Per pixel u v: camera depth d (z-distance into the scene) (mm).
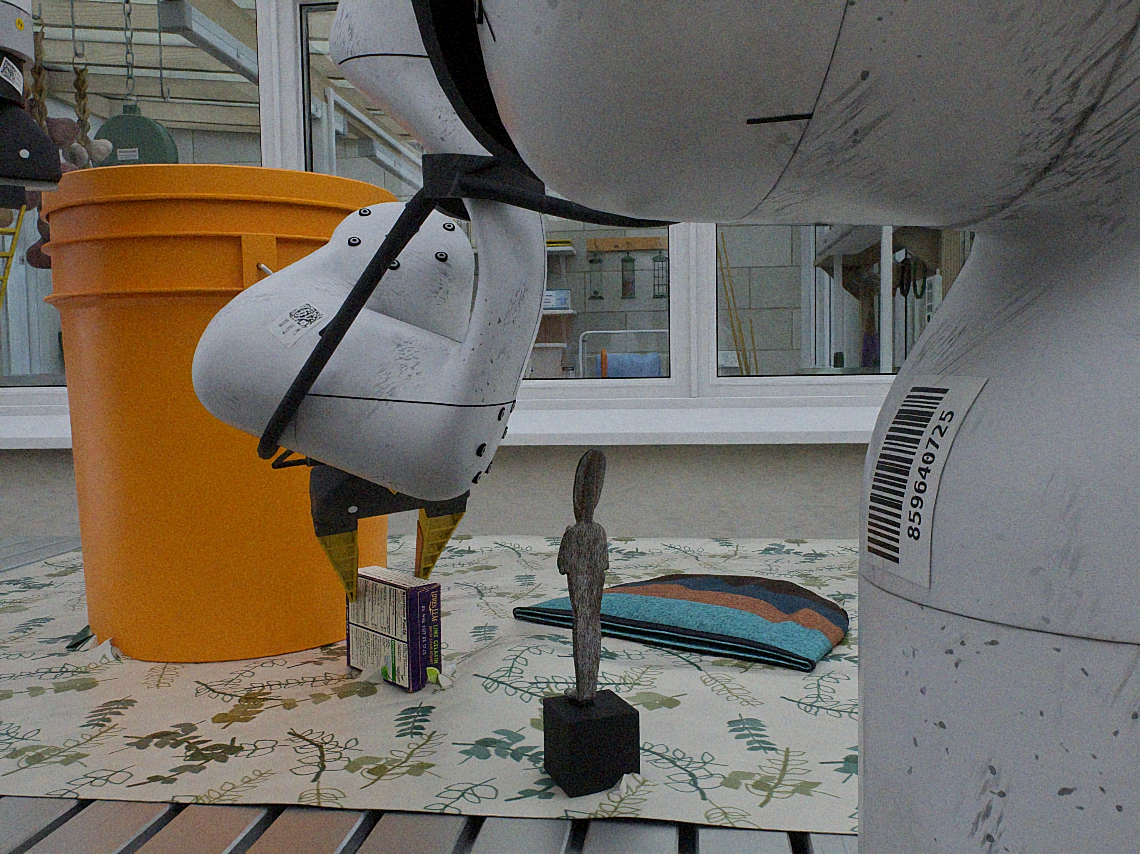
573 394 1511
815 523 1445
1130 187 154
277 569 760
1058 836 148
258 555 753
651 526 1474
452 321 501
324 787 522
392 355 428
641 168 144
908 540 168
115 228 721
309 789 518
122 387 737
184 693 681
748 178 147
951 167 149
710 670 701
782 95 133
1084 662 145
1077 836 147
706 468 1459
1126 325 148
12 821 493
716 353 1494
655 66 129
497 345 415
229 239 723
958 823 161
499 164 407
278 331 430
